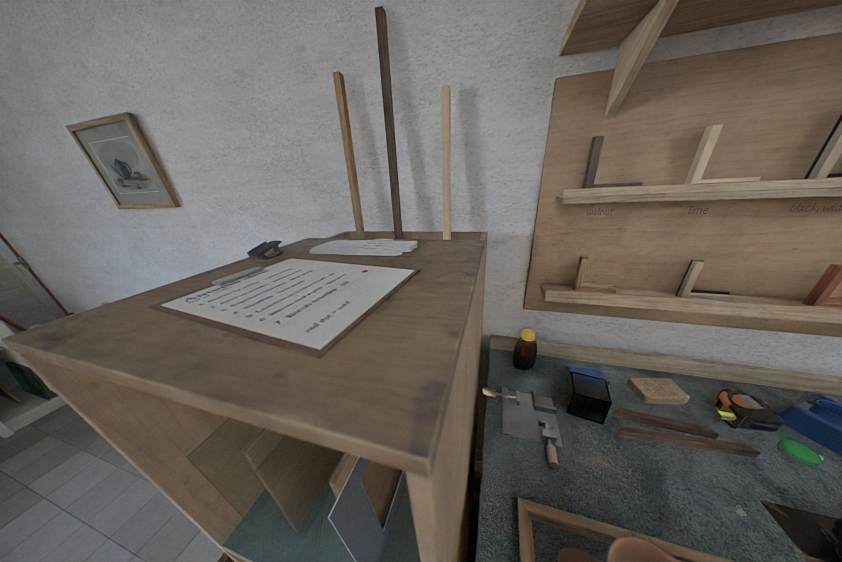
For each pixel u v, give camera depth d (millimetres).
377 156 708
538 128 574
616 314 696
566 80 512
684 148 506
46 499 1233
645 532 398
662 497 439
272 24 636
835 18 401
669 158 520
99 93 891
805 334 603
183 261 1195
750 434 531
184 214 1046
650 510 423
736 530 395
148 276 1346
